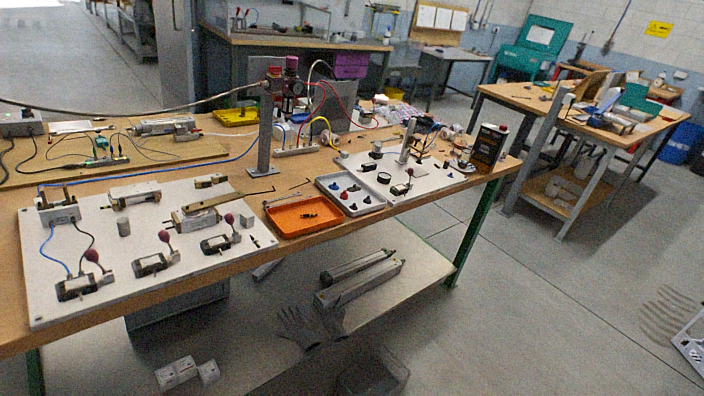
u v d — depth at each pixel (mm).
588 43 5978
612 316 2231
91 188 982
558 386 1739
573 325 2103
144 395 1217
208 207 903
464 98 6250
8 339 607
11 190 917
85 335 1353
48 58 4192
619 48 5680
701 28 4951
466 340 1870
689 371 1970
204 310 1539
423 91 5825
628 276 2626
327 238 1032
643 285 2566
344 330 1556
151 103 3655
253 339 1466
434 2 4928
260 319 1552
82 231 799
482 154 1528
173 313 1476
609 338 2069
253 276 1722
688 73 5142
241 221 937
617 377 1848
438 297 2094
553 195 3006
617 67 5750
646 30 5387
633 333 2139
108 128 1243
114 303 699
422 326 1894
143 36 5343
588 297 2343
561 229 2830
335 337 1516
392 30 4347
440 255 2156
